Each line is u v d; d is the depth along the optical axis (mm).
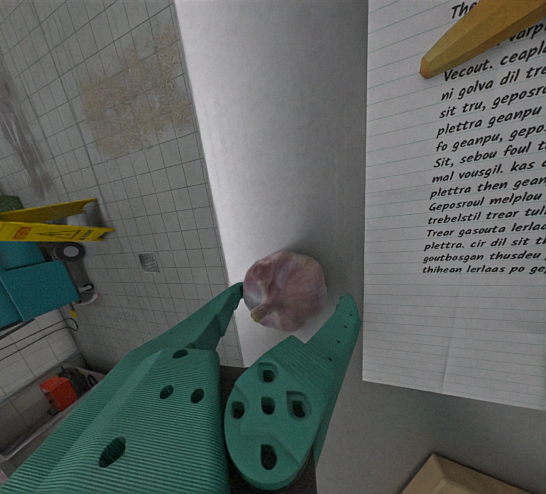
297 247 123
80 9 1017
